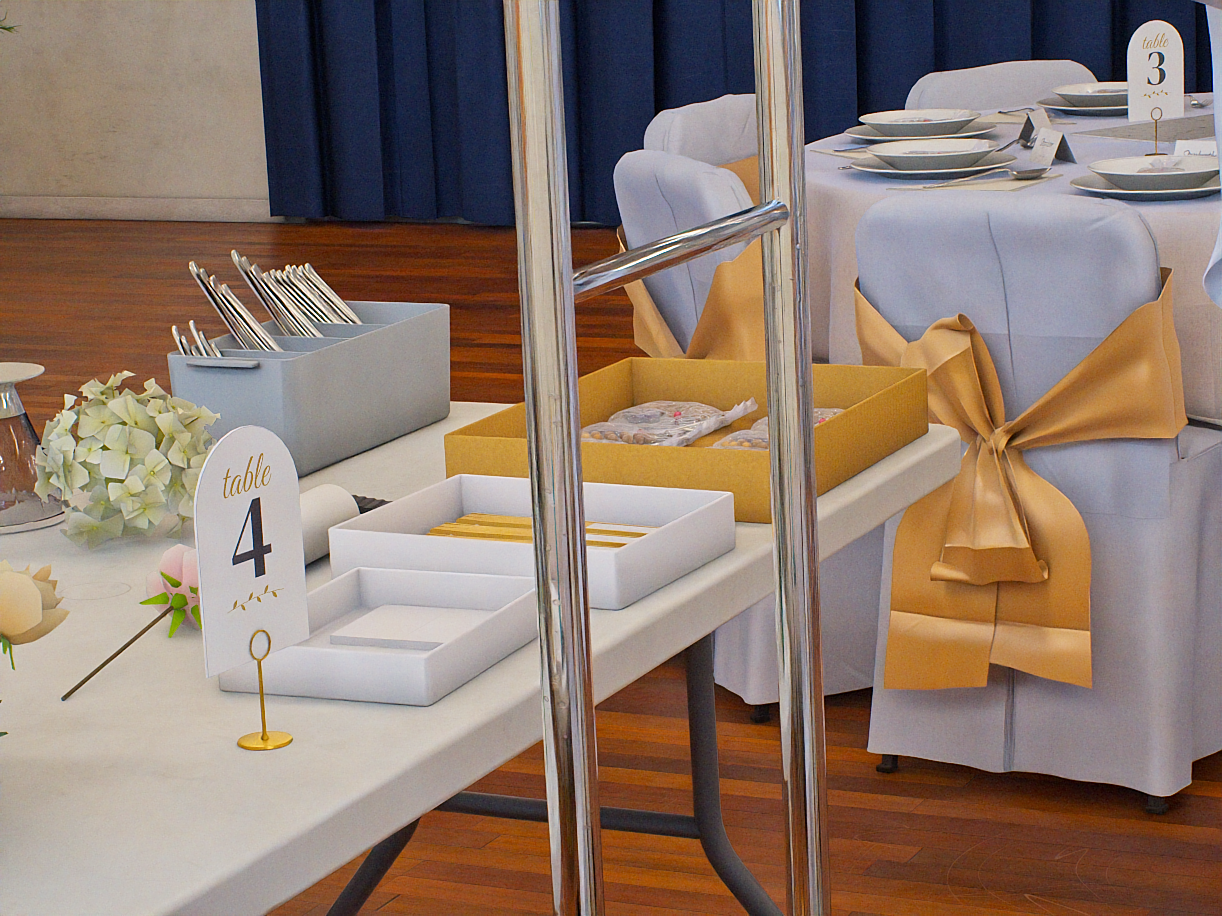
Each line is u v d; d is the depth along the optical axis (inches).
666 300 185.08
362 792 74.40
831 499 102.01
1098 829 156.72
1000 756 163.31
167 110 406.72
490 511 99.85
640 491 97.12
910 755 166.06
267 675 82.46
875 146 185.88
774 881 151.54
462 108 382.73
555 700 56.82
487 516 99.10
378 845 118.48
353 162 390.55
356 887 119.34
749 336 172.58
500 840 159.46
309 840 72.18
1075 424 155.99
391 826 75.64
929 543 161.51
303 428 108.78
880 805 162.02
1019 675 162.31
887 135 200.07
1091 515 158.77
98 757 77.84
